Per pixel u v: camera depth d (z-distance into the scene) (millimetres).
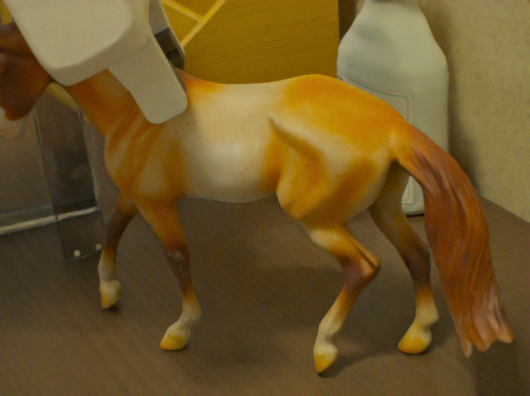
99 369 558
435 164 489
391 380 538
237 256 643
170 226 542
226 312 595
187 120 513
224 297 607
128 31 414
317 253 641
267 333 576
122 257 649
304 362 554
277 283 616
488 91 683
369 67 647
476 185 716
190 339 575
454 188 487
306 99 493
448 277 498
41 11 409
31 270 642
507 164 685
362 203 501
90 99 526
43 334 586
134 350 570
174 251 548
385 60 640
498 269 616
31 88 526
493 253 631
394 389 532
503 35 659
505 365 543
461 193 487
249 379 544
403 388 532
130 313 599
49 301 613
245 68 729
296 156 493
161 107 498
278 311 593
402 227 533
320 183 496
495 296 497
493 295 497
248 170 502
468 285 495
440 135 655
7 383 552
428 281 542
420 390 530
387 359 552
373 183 494
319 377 543
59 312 603
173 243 546
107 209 699
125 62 480
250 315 591
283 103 494
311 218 507
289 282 616
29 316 601
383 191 520
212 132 509
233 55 722
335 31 752
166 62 490
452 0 689
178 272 551
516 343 558
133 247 658
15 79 523
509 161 683
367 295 601
